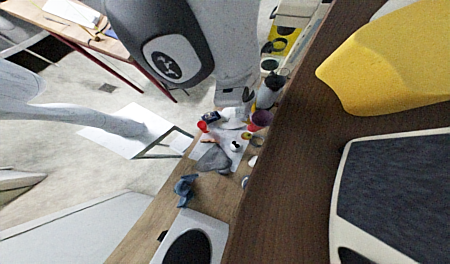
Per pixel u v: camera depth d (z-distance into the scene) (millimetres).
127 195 1285
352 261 101
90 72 1947
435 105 200
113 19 121
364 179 122
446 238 88
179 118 1704
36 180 1420
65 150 1551
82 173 1458
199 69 144
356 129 190
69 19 1114
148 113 716
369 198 113
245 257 140
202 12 113
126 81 1621
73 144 1575
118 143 651
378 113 185
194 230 454
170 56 130
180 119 1698
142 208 1141
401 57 167
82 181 1430
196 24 117
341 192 131
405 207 99
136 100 1808
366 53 175
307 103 208
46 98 1782
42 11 1125
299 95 214
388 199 106
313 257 141
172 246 441
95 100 1794
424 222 93
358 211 115
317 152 177
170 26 112
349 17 263
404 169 108
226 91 180
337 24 261
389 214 103
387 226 102
